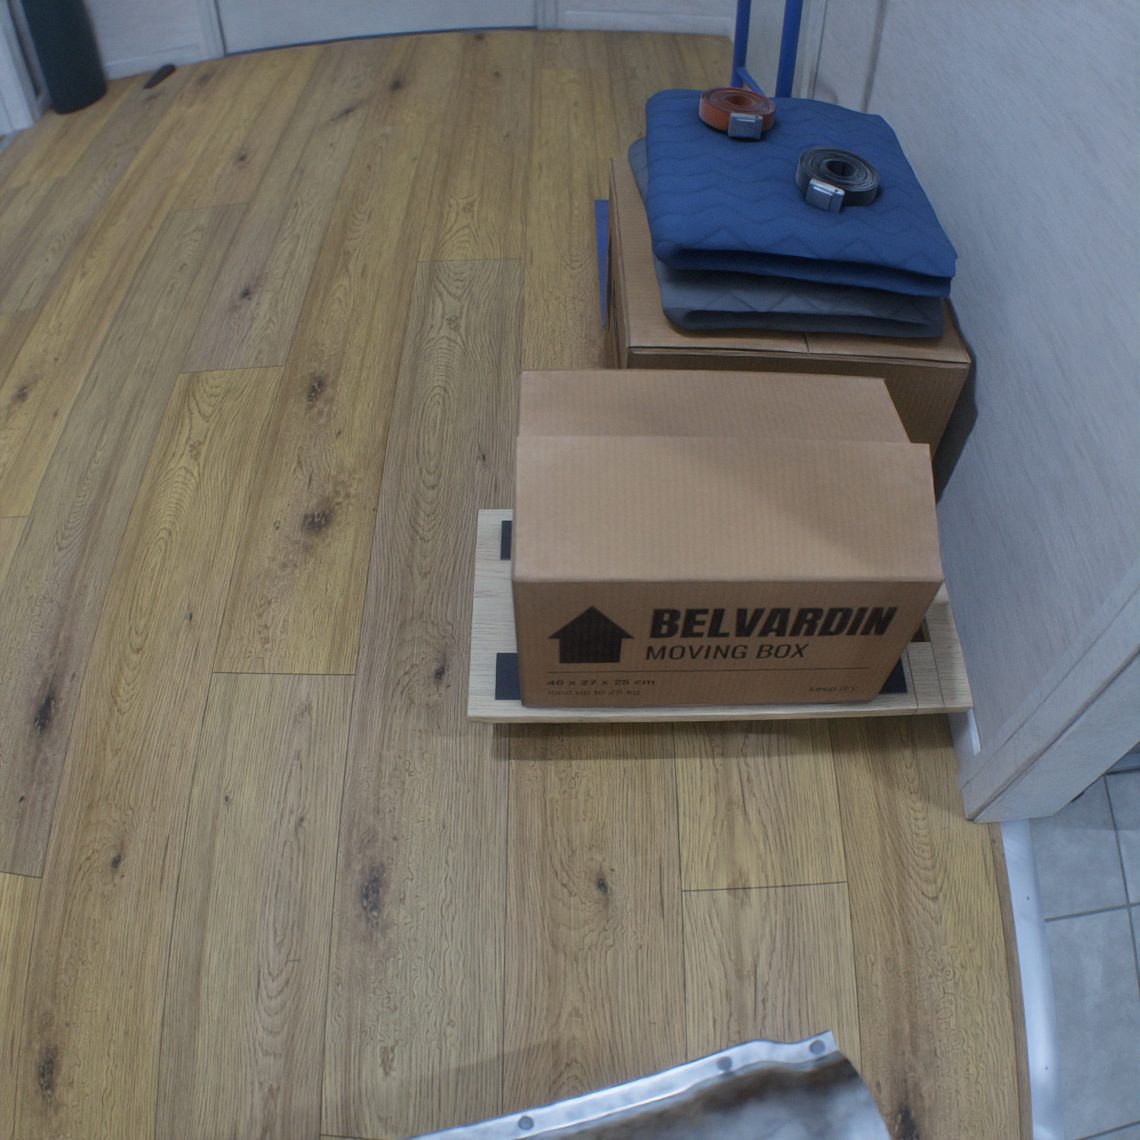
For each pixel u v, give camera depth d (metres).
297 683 1.193
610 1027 0.951
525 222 1.738
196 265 1.708
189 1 2.161
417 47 2.274
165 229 1.795
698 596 0.844
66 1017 0.937
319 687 1.189
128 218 1.837
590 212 1.756
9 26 1.945
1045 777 0.938
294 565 1.295
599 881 1.046
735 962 0.987
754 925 1.010
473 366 1.507
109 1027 0.935
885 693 1.034
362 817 1.092
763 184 0.934
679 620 0.878
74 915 1.012
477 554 1.152
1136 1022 0.895
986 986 0.947
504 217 1.750
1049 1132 0.832
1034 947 0.965
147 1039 0.931
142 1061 0.915
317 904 1.032
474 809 1.097
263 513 1.348
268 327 1.584
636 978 0.981
